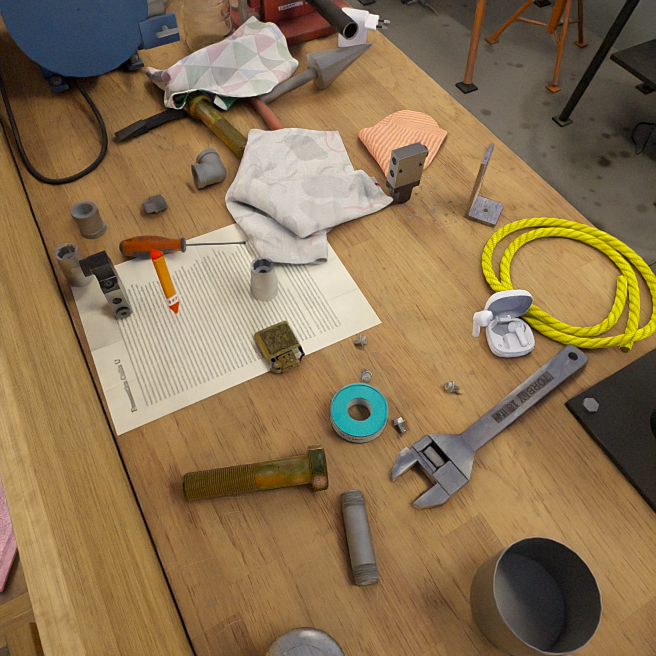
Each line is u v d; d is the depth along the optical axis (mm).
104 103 803
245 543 472
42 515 250
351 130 776
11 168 679
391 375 564
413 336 590
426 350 581
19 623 393
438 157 748
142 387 551
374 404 527
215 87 807
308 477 478
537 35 2550
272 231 648
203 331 589
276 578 457
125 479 492
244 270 635
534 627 436
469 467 498
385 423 520
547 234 665
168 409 539
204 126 776
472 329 596
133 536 415
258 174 675
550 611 443
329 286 624
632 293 615
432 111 803
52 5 674
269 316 601
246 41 813
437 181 722
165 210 686
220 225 673
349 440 522
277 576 458
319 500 493
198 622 438
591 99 2284
